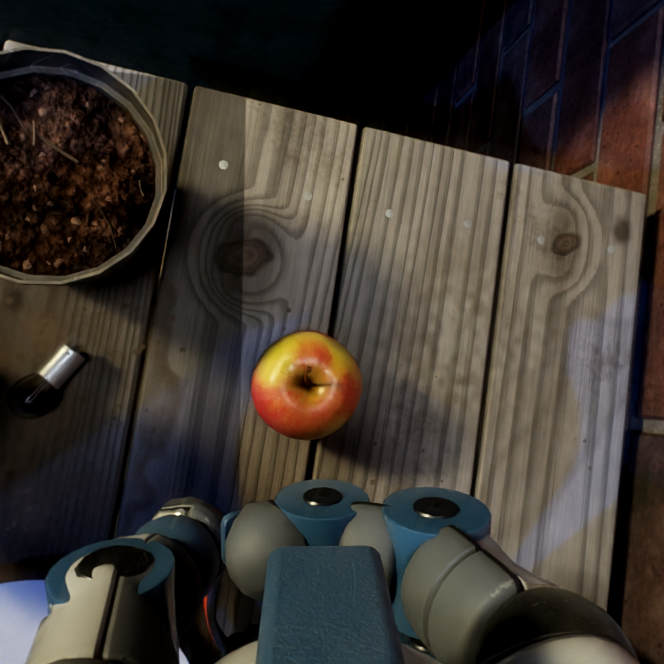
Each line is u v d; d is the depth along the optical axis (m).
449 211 0.401
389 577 0.123
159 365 0.355
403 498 0.134
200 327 0.362
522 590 0.102
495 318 0.406
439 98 0.995
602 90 0.554
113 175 0.283
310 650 0.057
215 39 0.603
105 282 0.352
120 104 0.285
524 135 0.681
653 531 0.406
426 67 1.103
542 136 0.641
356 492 0.139
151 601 0.124
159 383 0.354
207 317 0.363
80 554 0.136
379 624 0.061
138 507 0.347
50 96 0.279
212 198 0.368
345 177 0.387
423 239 0.396
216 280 0.365
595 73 0.564
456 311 0.397
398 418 0.384
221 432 0.360
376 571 0.071
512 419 0.400
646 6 0.505
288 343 0.324
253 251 0.371
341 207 0.385
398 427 0.383
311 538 0.127
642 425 0.437
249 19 0.560
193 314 0.361
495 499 0.394
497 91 0.784
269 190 0.376
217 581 0.324
